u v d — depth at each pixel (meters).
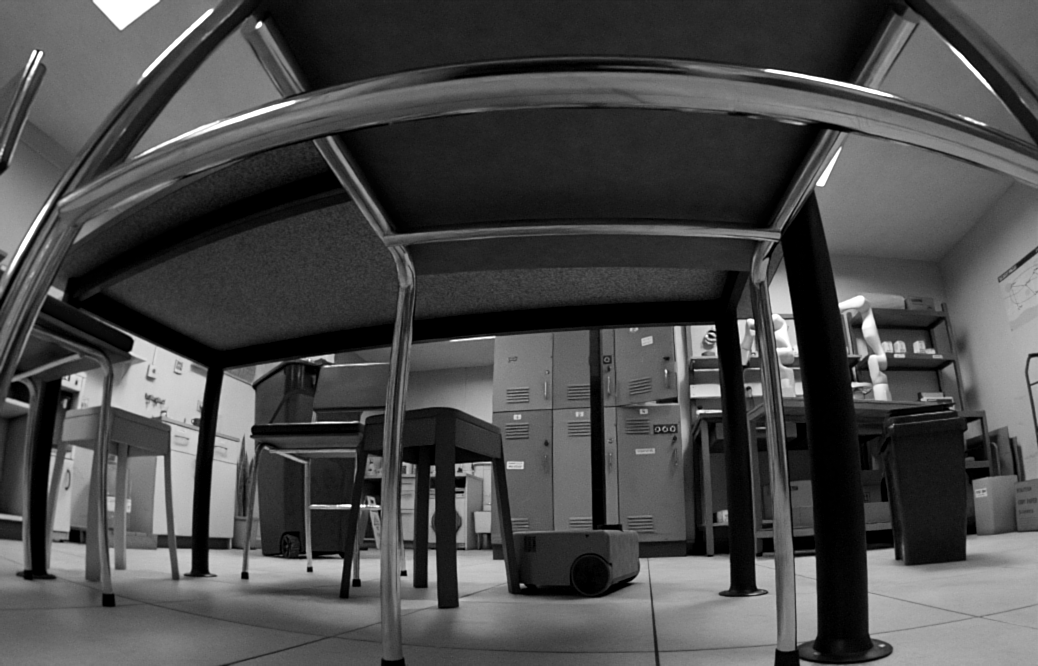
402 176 0.353
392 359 0.460
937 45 1.623
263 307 1.058
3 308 0.071
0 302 0.070
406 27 0.214
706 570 1.846
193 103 1.653
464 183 0.373
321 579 1.411
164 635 0.455
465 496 5.498
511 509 3.114
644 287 1.133
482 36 0.231
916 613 0.651
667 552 3.050
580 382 3.223
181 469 2.586
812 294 0.545
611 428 3.160
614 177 0.379
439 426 1.037
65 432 0.791
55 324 0.429
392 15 0.203
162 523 2.380
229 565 1.661
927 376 3.551
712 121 0.313
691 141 0.336
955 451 1.330
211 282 0.893
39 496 0.613
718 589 1.205
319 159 0.617
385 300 1.115
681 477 3.083
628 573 1.344
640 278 1.090
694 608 0.915
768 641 0.593
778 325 2.913
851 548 0.493
